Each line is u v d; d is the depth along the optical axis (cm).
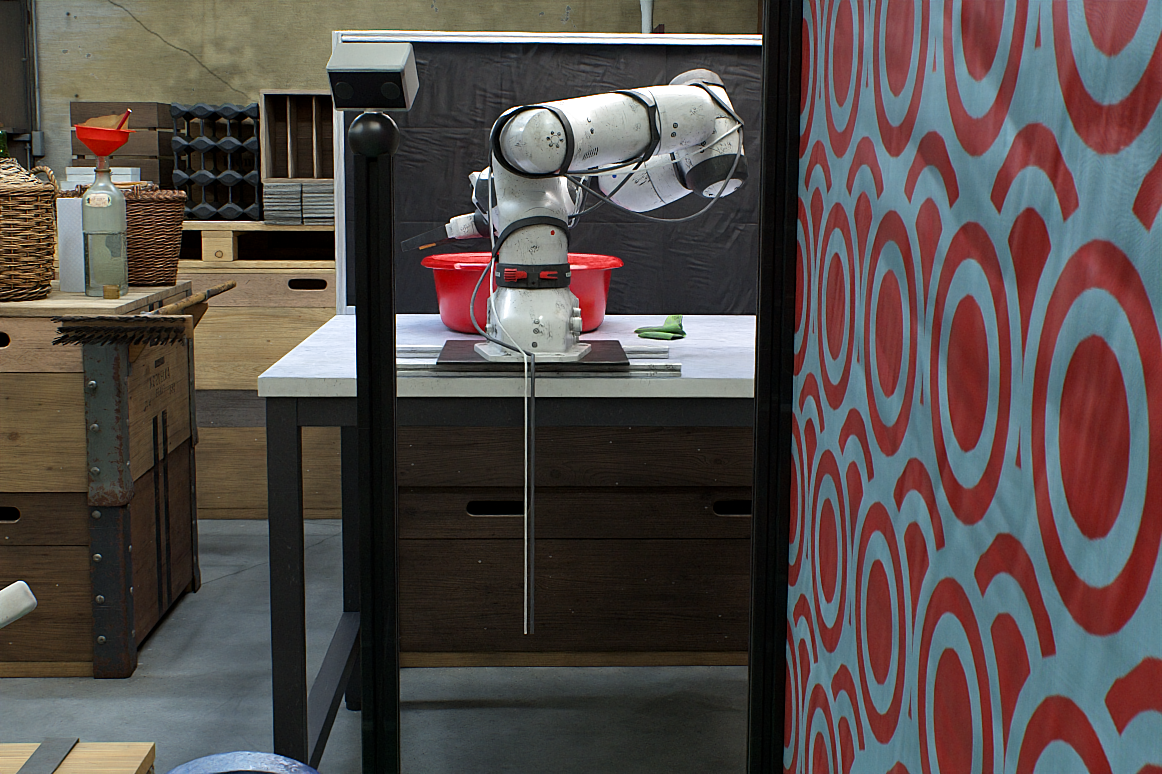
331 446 521.2
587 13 586.1
